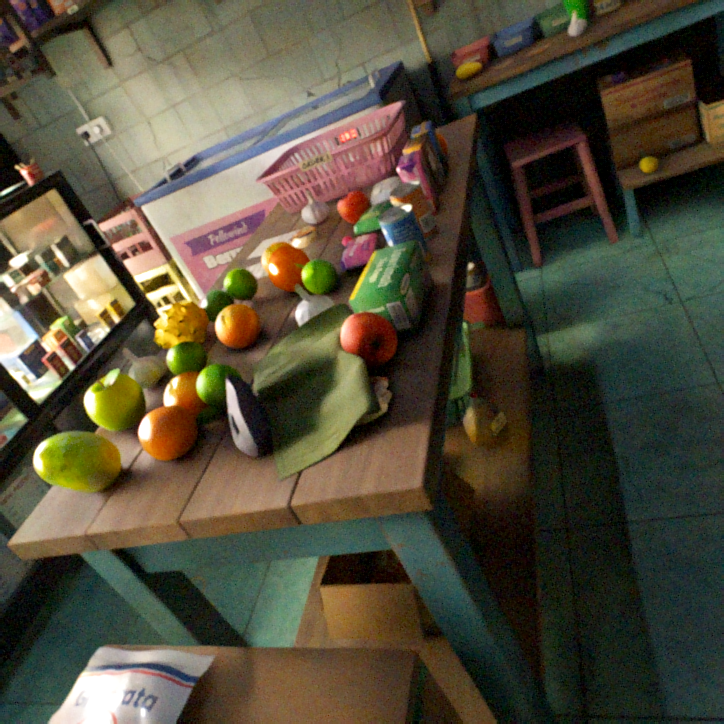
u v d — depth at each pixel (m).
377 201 1.190
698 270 1.888
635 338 1.754
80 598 1.873
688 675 1.007
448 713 0.595
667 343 1.680
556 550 1.302
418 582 0.671
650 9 1.776
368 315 0.678
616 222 2.357
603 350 1.771
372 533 0.660
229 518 0.606
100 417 0.822
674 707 0.979
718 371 1.518
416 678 0.547
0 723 1.587
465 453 1.396
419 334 0.729
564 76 2.333
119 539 0.676
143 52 2.623
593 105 2.370
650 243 2.131
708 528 1.198
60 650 1.718
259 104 2.649
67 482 0.712
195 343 0.900
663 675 1.023
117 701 0.604
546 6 2.209
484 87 1.979
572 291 2.095
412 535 0.623
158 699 0.593
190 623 0.871
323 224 1.275
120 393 0.823
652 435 1.443
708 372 1.529
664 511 1.268
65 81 2.775
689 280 1.866
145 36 2.579
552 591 1.230
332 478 0.578
